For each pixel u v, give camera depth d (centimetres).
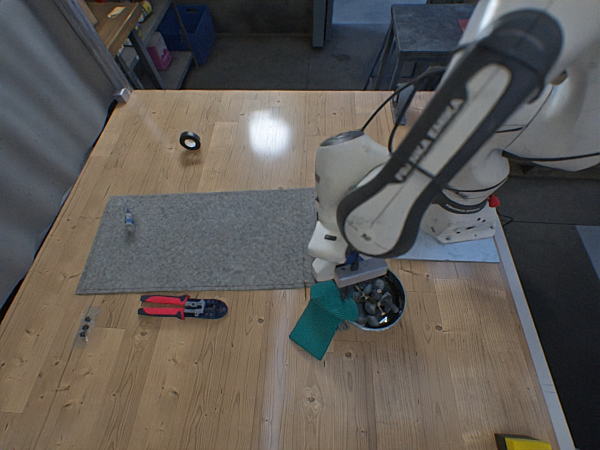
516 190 172.5
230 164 86.7
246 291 67.6
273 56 248.9
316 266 50.2
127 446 54.0
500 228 73.2
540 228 159.7
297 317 64.2
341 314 55.7
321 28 232.5
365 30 262.8
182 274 69.8
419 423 54.0
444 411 54.7
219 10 251.9
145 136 94.0
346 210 30.4
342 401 56.2
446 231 68.9
